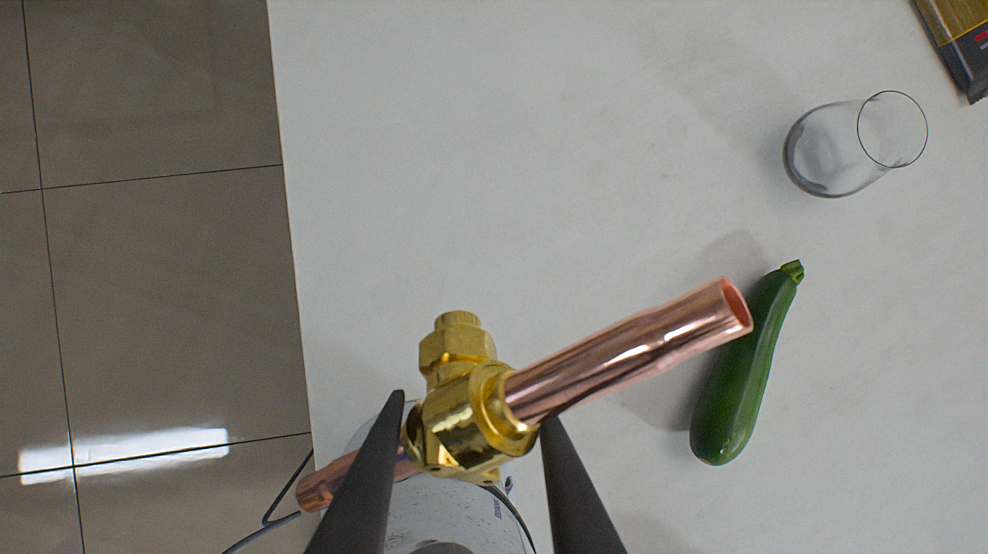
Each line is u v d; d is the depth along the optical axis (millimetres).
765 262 585
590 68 571
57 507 1306
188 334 1349
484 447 173
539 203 561
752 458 578
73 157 1333
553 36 568
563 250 563
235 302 1363
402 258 545
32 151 1323
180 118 1362
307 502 233
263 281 1372
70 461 1313
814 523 583
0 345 1303
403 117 549
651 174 575
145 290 1342
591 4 573
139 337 1337
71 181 1331
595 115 570
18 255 1313
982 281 613
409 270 545
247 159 1377
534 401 167
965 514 602
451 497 324
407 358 543
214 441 1349
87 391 1321
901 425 597
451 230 551
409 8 553
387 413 187
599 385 157
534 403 168
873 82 605
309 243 536
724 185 583
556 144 565
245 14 1386
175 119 1361
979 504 604
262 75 1387
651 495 565
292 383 1372
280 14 539
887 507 592
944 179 611
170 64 1363
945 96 614
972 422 606
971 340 609
